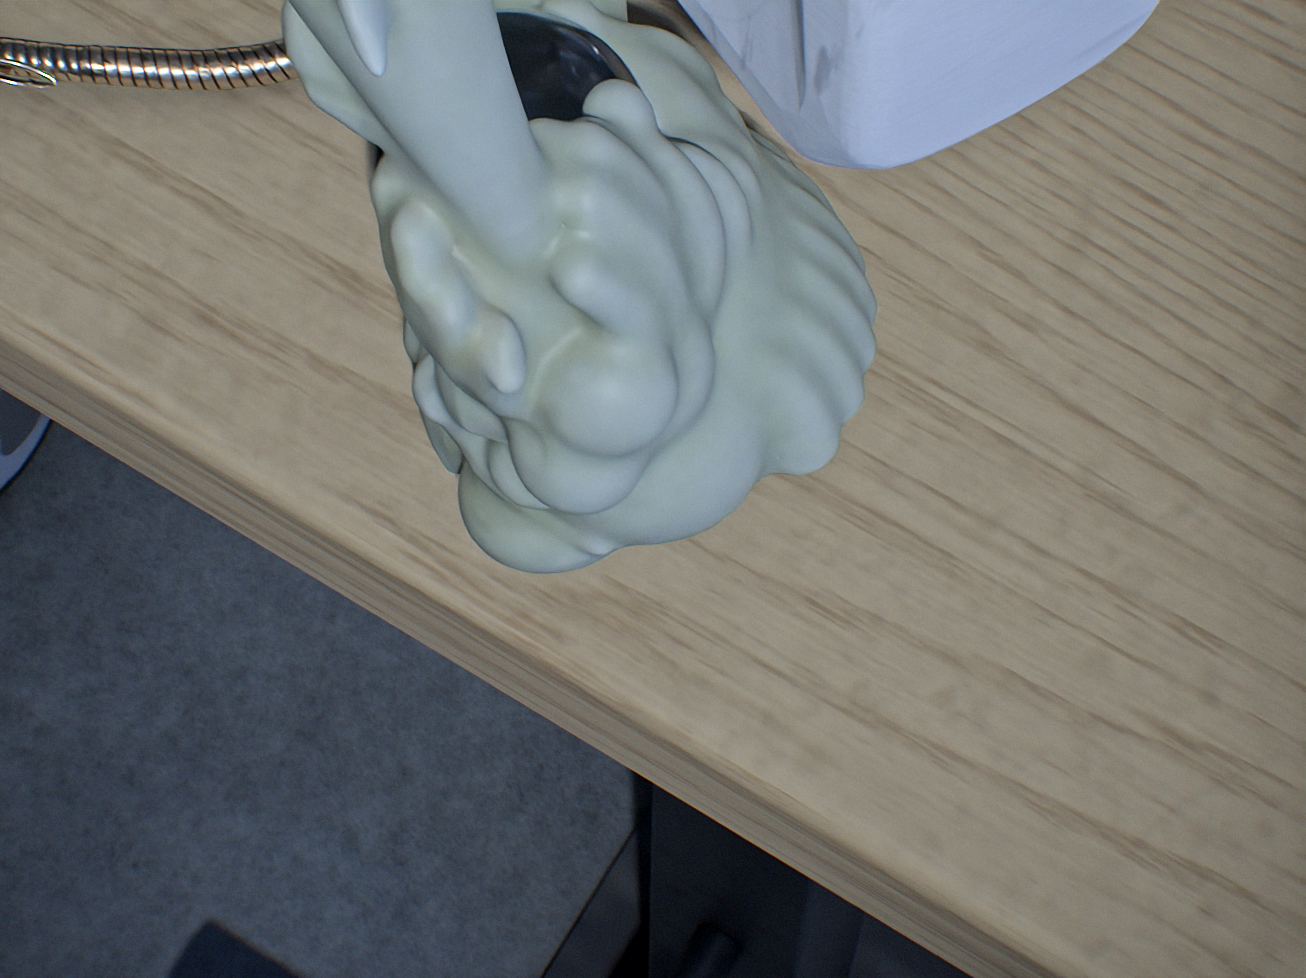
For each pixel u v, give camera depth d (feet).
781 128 1.163
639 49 1.530
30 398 1.859
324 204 1.802
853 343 1.529
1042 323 1.771
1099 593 1.721
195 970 5.147
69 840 5.219
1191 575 1.723
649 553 1.732
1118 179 1.798
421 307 1.374
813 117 1.129
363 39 1.258
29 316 1.784
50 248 1.796
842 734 1.698
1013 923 1.667
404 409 1.762
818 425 1.504
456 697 5.284
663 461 1.467
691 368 1.437
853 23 1.069
